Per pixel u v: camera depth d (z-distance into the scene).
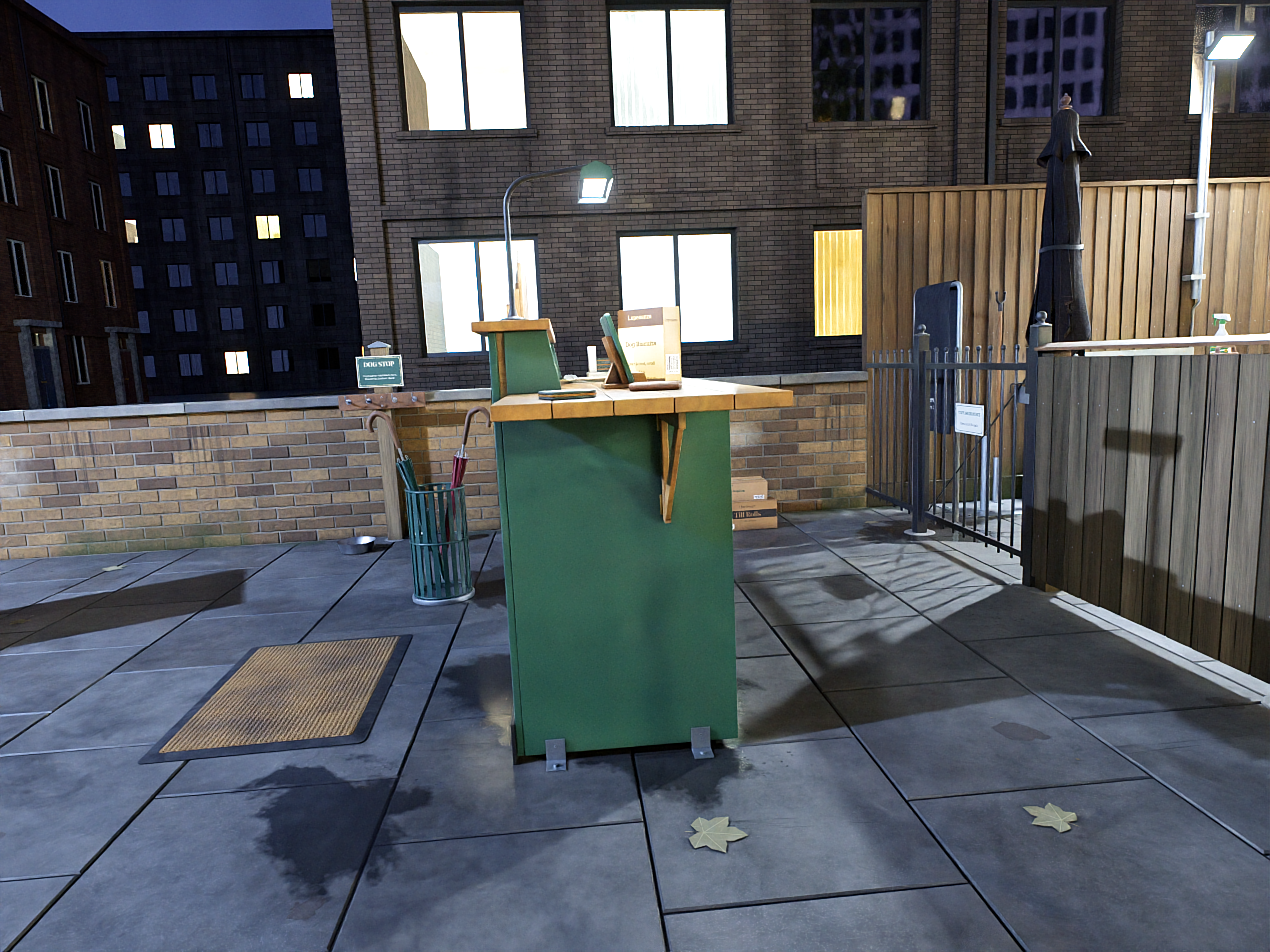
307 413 4.749
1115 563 2.768
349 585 3.821
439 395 4.775
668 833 1.709
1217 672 2.399
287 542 4.854
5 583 4.172
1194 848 1.581
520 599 1.973
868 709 2.257
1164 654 2.551
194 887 1.601
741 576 3.674
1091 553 2.894
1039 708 2.215
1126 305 5.097
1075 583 2.996
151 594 3.822
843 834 1.679
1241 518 2.239
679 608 2.013
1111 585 2.795
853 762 1.969
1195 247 5.017
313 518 4.844
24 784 2.047
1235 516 2.259
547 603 1.981
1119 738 2.029
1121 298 5.095
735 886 1.529
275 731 2.259
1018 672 2.463
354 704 2.419
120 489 4.719
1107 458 2.779
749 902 1.485
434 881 1.584
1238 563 2.258
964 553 3.907
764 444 5.025
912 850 1.615
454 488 3.411
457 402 4.816
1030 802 1.765
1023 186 4.916
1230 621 2.297
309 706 2.419
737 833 1.694
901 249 4.918
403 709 2.396
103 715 2.450
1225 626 2.316
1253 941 1.333
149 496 4.738
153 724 2.369
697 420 1.947
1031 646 2.668
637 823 1.751
